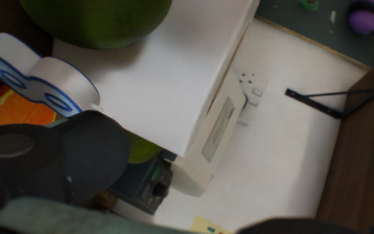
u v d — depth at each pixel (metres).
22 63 0.115
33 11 0.112
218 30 0.157
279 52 0.836
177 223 0.619
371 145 0.543
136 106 0.182
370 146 0.545
